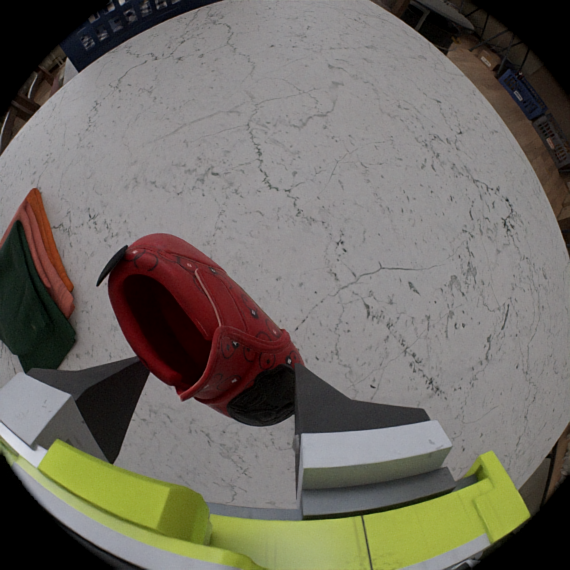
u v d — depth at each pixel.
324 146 0.224
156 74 0.218
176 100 0.217
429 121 0.237
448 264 0.225
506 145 0.248
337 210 0.220
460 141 0.239
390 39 0.247
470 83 0.254
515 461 0.221
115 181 0.207
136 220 0.207
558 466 0.336
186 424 0.199
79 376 0.073
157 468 0.192
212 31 0.228
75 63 0.246
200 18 0.229
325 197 0.220
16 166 0.195
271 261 0.213
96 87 0.211
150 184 0.210
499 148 0.246
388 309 0.218
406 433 0.056
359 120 0.229
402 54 0.245
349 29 0.243
